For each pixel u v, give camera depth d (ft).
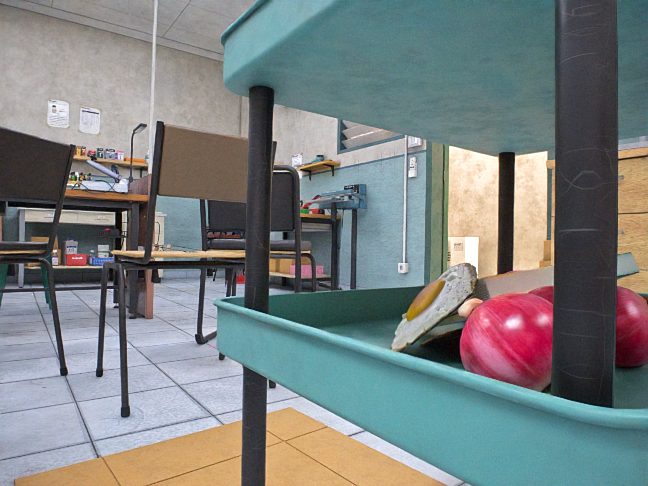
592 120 0.492
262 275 1.181
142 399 4.185
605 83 0.491
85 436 3.341
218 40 17.622
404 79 1.113
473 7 0.765
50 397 4.145
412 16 0.802
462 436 0.542
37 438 3.269
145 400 4.161
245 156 4.177
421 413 0.597
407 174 11.406
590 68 0.494
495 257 16.846
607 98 0.491
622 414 0.408
